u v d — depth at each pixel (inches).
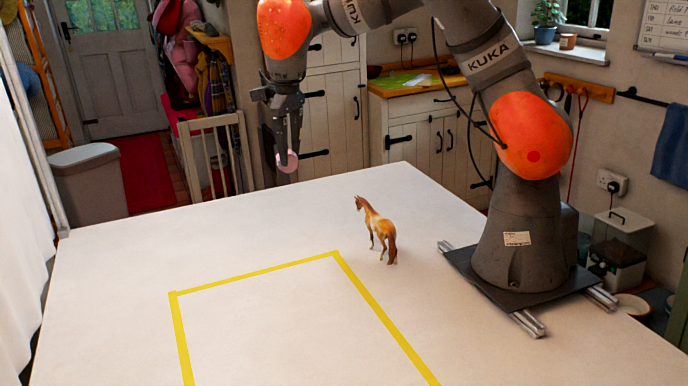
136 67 195.07
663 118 86.62
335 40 107.14
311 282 54.86
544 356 43.64
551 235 48.32
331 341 46.49
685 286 69.71
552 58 106.02
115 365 45.19
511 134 43.17
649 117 88.91
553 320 47.65
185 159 112.72
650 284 93.95
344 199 72.61
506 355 43.93
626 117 93.02
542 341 45.26
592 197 104.09
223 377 43.22
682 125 80.43
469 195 129.60
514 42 43.24
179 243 63.72
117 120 199.29
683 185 81.91
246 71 112.81
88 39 185.30
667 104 82.05
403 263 57.29
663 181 89.06
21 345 45.27
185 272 57.82
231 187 151.61
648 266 95.52
